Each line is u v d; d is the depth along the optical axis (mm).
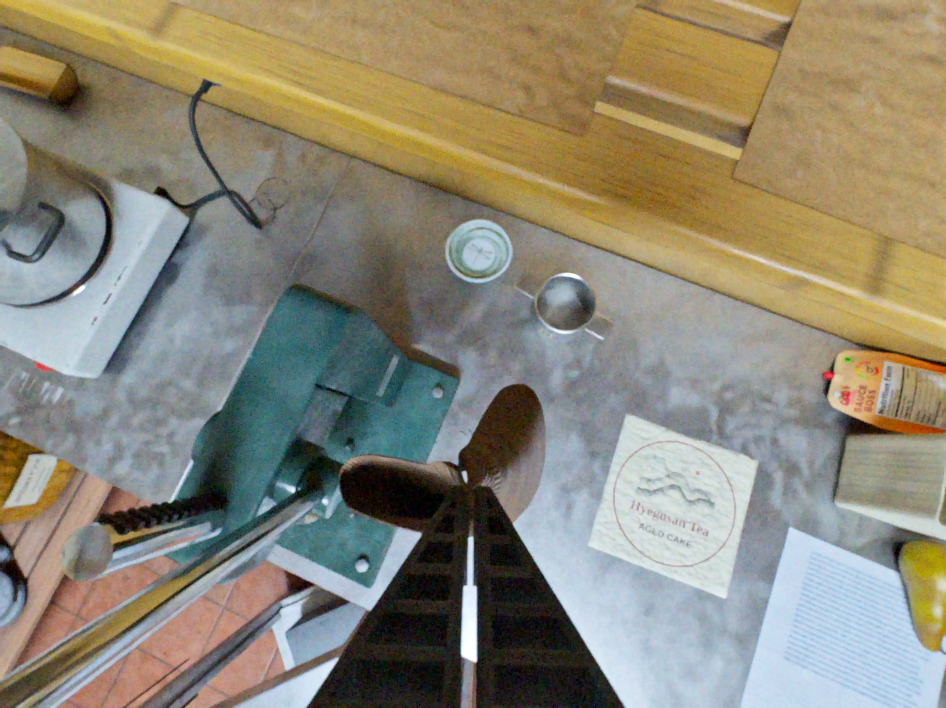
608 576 580
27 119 746
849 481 571
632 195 132
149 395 646
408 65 143
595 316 595
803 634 559
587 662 87
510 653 88
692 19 154
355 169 708
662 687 553
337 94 142
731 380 624
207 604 1352
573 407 623
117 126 737
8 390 655
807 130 134
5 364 663
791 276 128
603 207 133
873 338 603
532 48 142
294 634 1098
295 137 722
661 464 604
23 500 1125
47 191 524
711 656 558
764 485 595
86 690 1317
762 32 149
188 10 150
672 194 131
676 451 607
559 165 135
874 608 562
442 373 617
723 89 138
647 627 566
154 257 645
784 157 132
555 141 136
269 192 705
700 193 131
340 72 144
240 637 1016
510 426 244
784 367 625
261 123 730
